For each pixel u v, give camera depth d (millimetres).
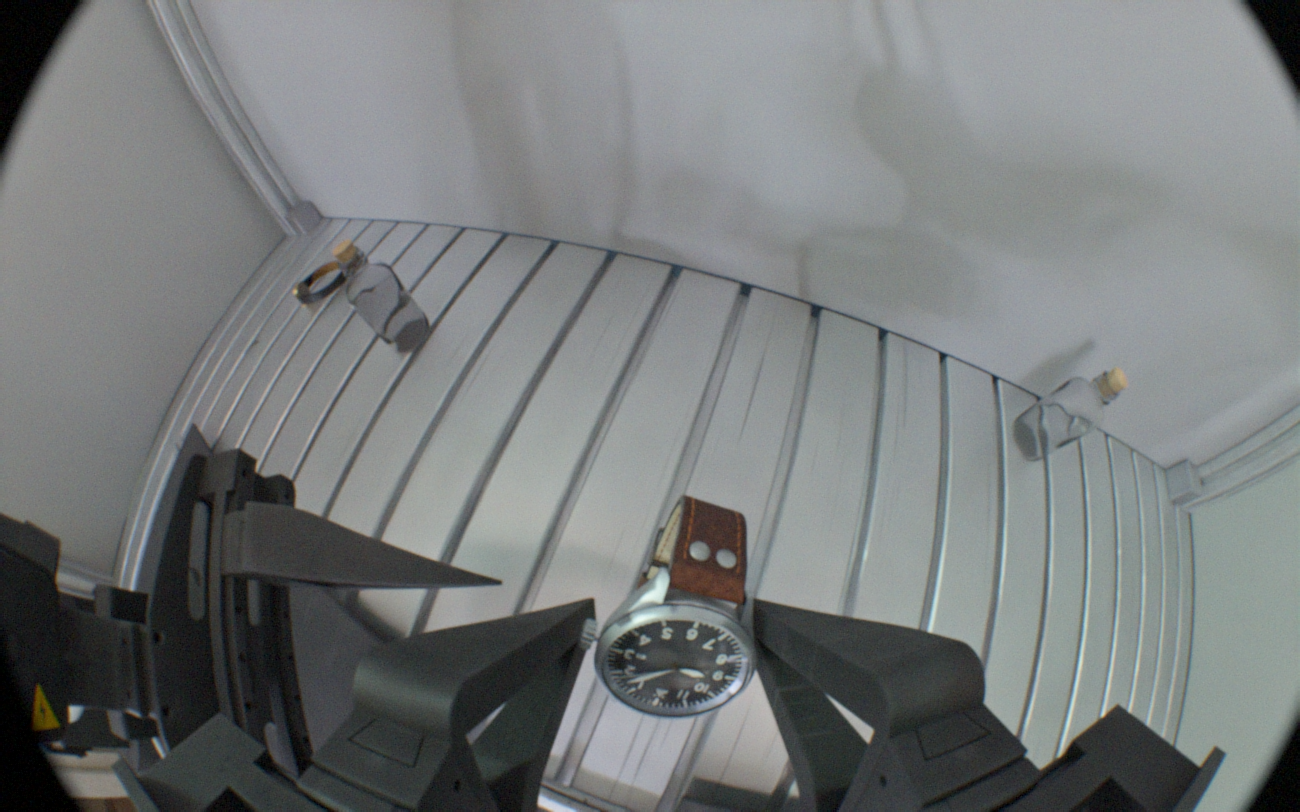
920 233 188
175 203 188
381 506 211
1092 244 125
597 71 170
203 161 203
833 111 151
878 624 64
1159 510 178
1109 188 95
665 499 215
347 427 237
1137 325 135
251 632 75
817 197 200
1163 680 100
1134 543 170
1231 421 99
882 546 197
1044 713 130
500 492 216
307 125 235
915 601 181
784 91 152
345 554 76
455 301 297
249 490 81
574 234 301
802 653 67
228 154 234
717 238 258
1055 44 63
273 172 299
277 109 213
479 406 242
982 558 187
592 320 272
